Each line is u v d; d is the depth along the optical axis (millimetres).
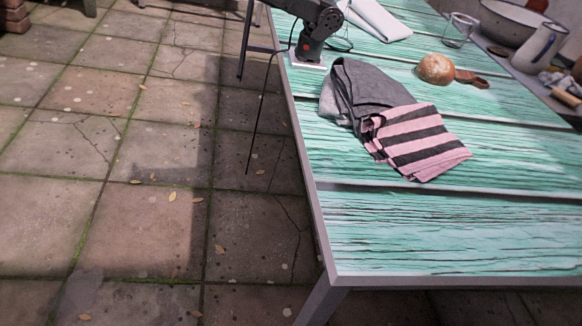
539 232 558
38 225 1146
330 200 514
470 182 618
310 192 551
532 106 923
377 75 679
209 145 1607
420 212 535
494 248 511
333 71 685
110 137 1512
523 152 735
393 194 553
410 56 1006
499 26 1529
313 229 1372
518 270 489
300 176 1582
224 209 1353
